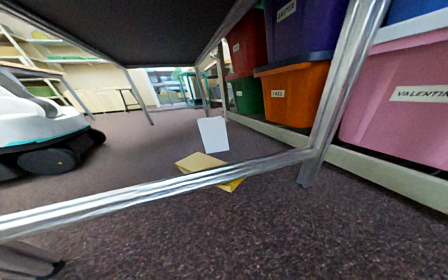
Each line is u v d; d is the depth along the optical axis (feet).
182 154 2.564
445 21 0.754
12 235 0.650
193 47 2.953
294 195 1.423
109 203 0.729
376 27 0.682
